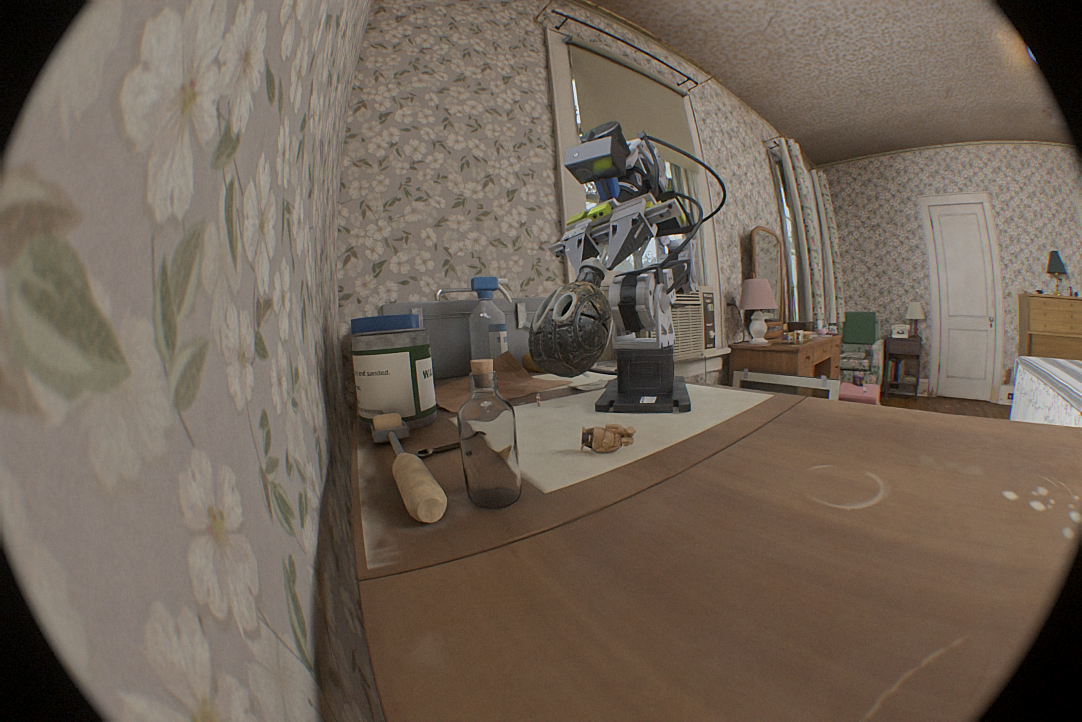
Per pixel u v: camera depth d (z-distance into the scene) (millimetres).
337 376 688
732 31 1337
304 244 318
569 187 1277
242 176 112
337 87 441
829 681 52
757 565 131
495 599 135
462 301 838
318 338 424
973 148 1064
